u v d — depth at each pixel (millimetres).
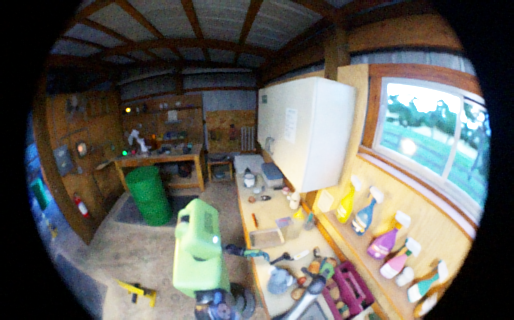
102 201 1516
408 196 350
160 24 877
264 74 2607
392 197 437
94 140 1446
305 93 638
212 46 1449
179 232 296
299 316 287
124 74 2029
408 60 324
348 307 347
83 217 901
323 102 597
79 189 963
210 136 3150
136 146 2621
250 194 1500
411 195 335
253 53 1607
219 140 3237
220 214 2228
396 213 328
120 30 665
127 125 2359
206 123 3015
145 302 590
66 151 702
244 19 970
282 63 1732
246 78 2883
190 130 2856
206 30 1206
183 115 2697
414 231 276
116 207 1831
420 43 181
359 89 593
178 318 576
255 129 3316
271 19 920
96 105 1396
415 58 276
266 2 670
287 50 1545
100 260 723
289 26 990
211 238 313
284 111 910
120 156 2099
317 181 780
